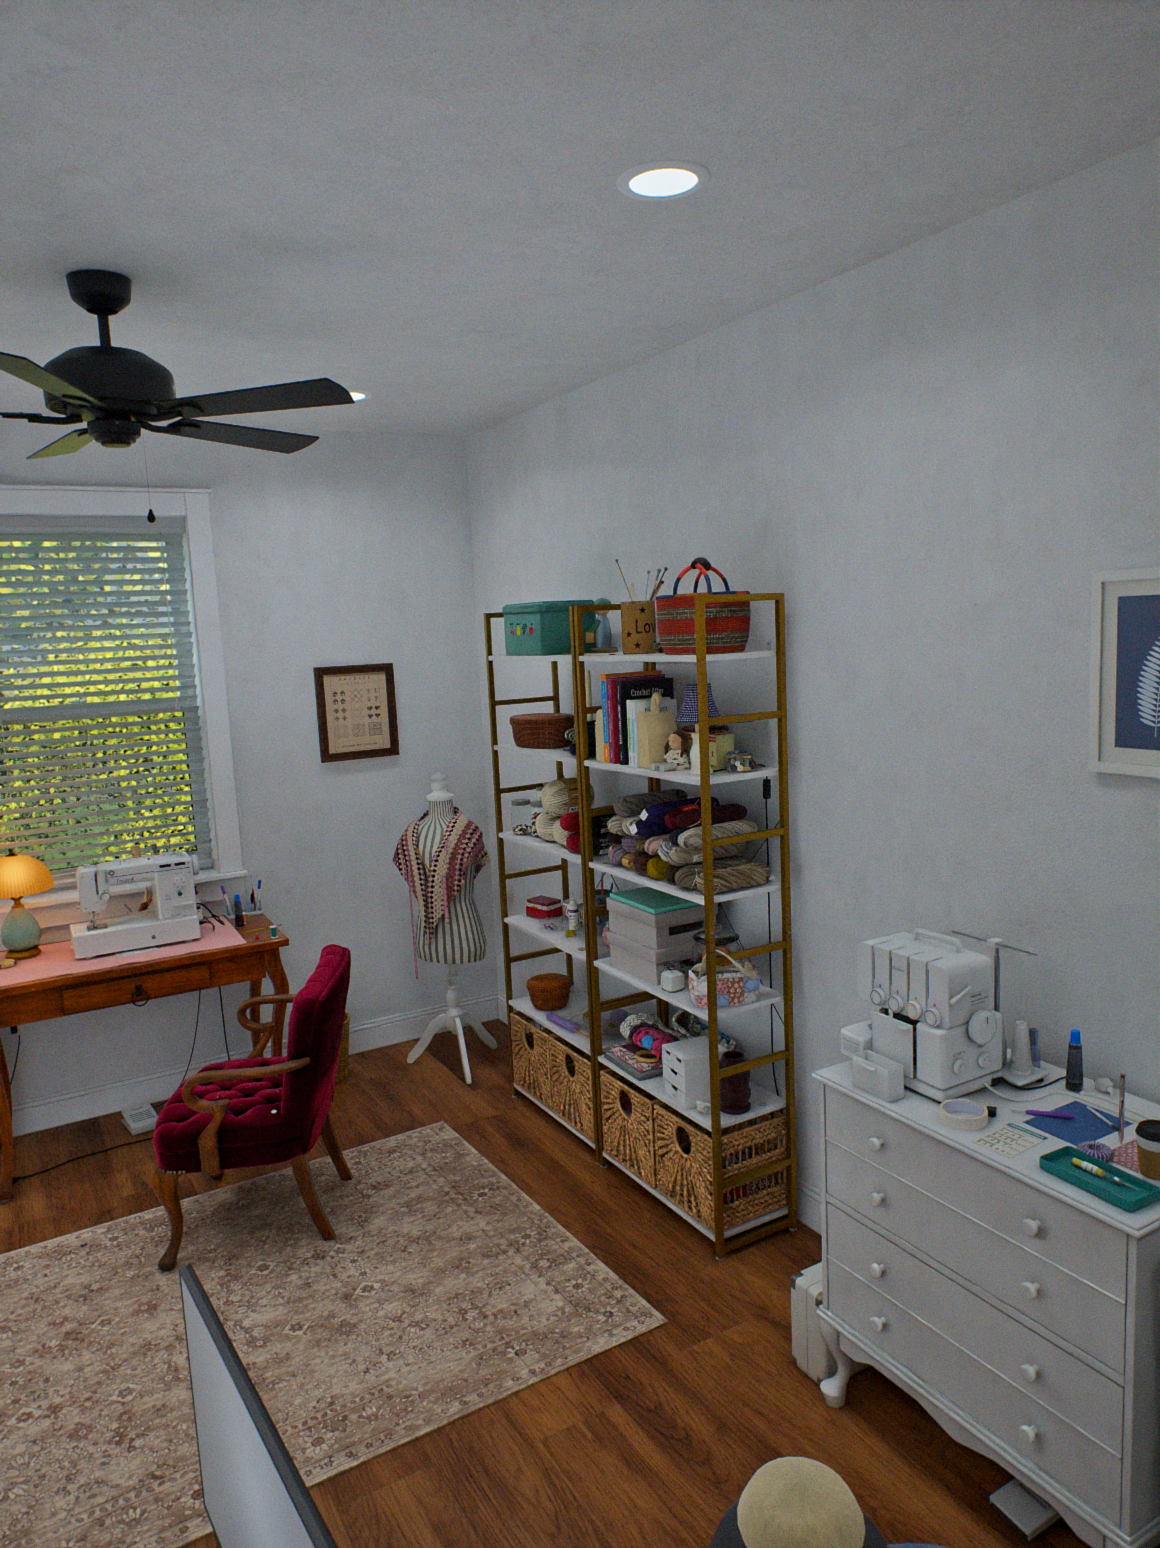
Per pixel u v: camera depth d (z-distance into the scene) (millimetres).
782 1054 3200
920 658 2696
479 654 4976
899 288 2625
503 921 4220
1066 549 2311
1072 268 2229
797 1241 3234
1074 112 1929
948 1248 2176
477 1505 2312
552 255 2542
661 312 3050
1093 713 2274
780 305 2993
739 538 3258
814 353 2899
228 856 4485
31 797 4140
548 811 3866
